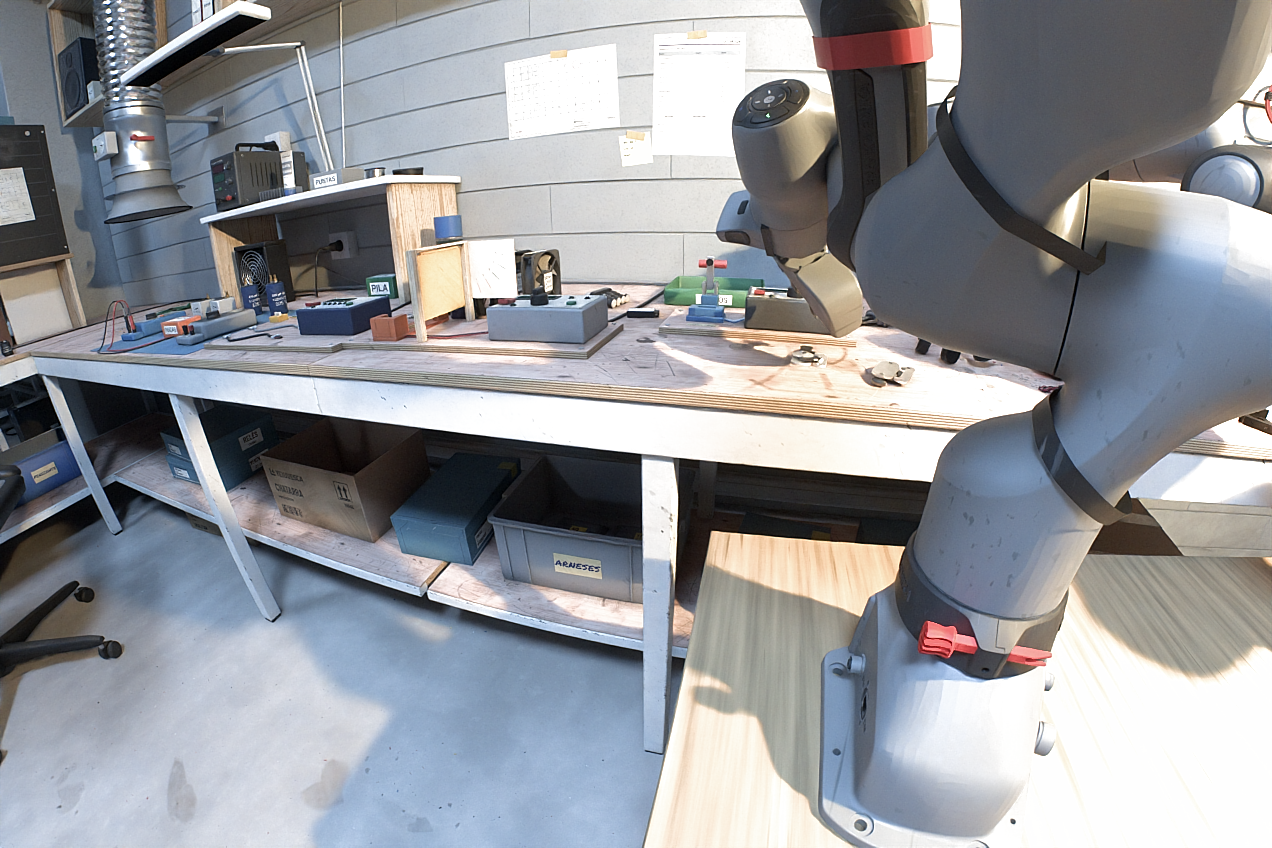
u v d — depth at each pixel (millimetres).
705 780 297
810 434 533
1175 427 165
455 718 944
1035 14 105
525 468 1533
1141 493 439
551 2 1011
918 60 229
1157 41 86
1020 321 203
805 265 535
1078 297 178
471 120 1185
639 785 813
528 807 767
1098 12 91
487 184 1247
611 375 600
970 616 251
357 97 1230
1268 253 121
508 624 1214
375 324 746
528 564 1021
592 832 725
